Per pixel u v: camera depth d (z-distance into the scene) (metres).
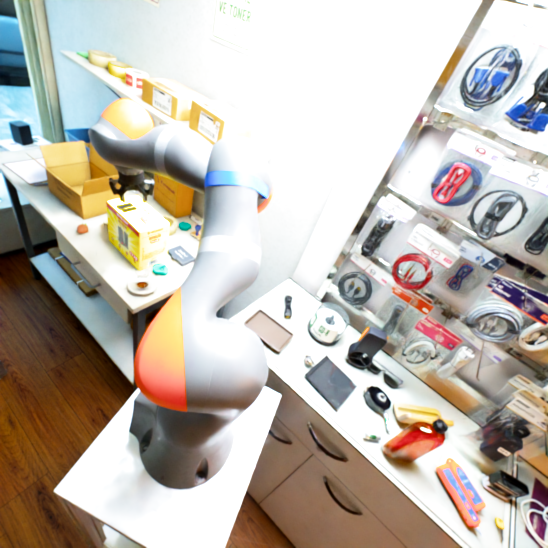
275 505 1.349
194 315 0.520
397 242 1.018
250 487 1.448
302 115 1.077
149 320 1.843
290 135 1.136
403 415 0.925
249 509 1.470
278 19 1.003
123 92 1.278
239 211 0.594
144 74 1.359
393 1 0.803
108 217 1.217
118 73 1.394
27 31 1.989
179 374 0.480
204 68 1.263
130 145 0.738
